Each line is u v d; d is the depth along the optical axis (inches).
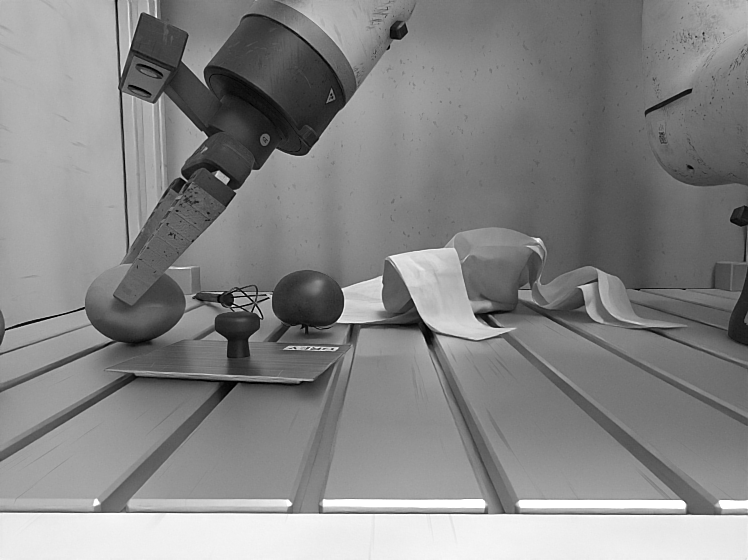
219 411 10.39
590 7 28.89
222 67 16.07
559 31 29.17
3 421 9.95
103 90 26.86
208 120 16.68
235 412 10.32
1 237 19.42
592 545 6.12
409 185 29.90
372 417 9.98
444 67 29.51
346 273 30.37
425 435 9.08
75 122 24.44
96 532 6.48
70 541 6.29
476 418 9.93
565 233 30.04
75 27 24.56
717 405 10.83
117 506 7.48
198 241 30.51
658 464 8.23
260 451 8.49
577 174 29.70
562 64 29.30
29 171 21.19
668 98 20.98
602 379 12.31
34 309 21.45
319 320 17.26
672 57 20.73
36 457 8.35
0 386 12.35
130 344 16.60
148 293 15.86
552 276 30.31
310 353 13.79
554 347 15.63
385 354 14.96
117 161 28.07
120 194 28.35
